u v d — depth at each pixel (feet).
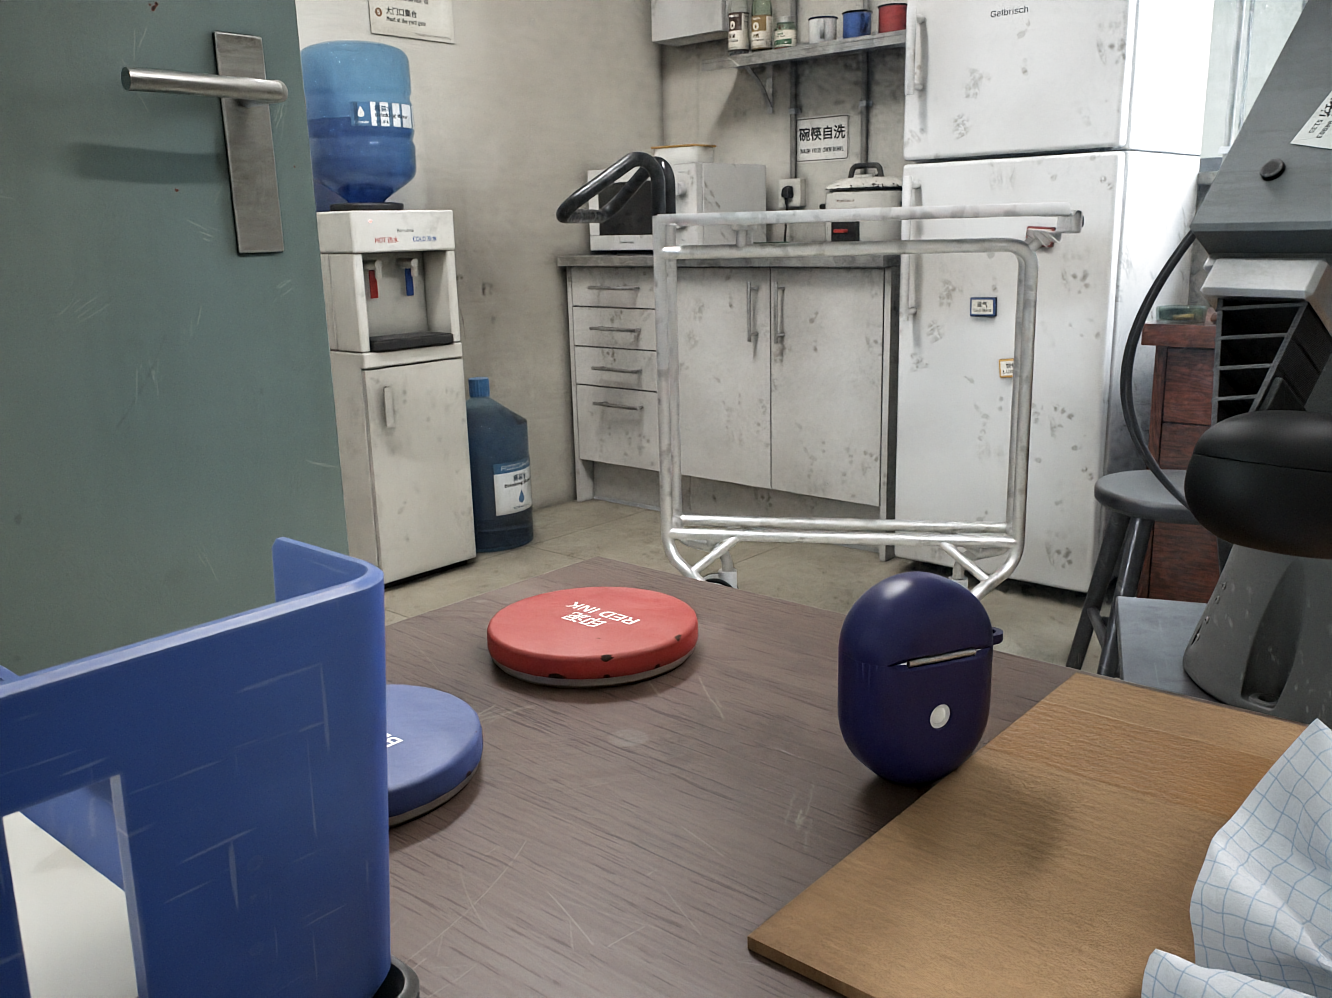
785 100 11.793
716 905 0.966
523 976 0.882
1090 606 6.914
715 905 0.966
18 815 0.685
